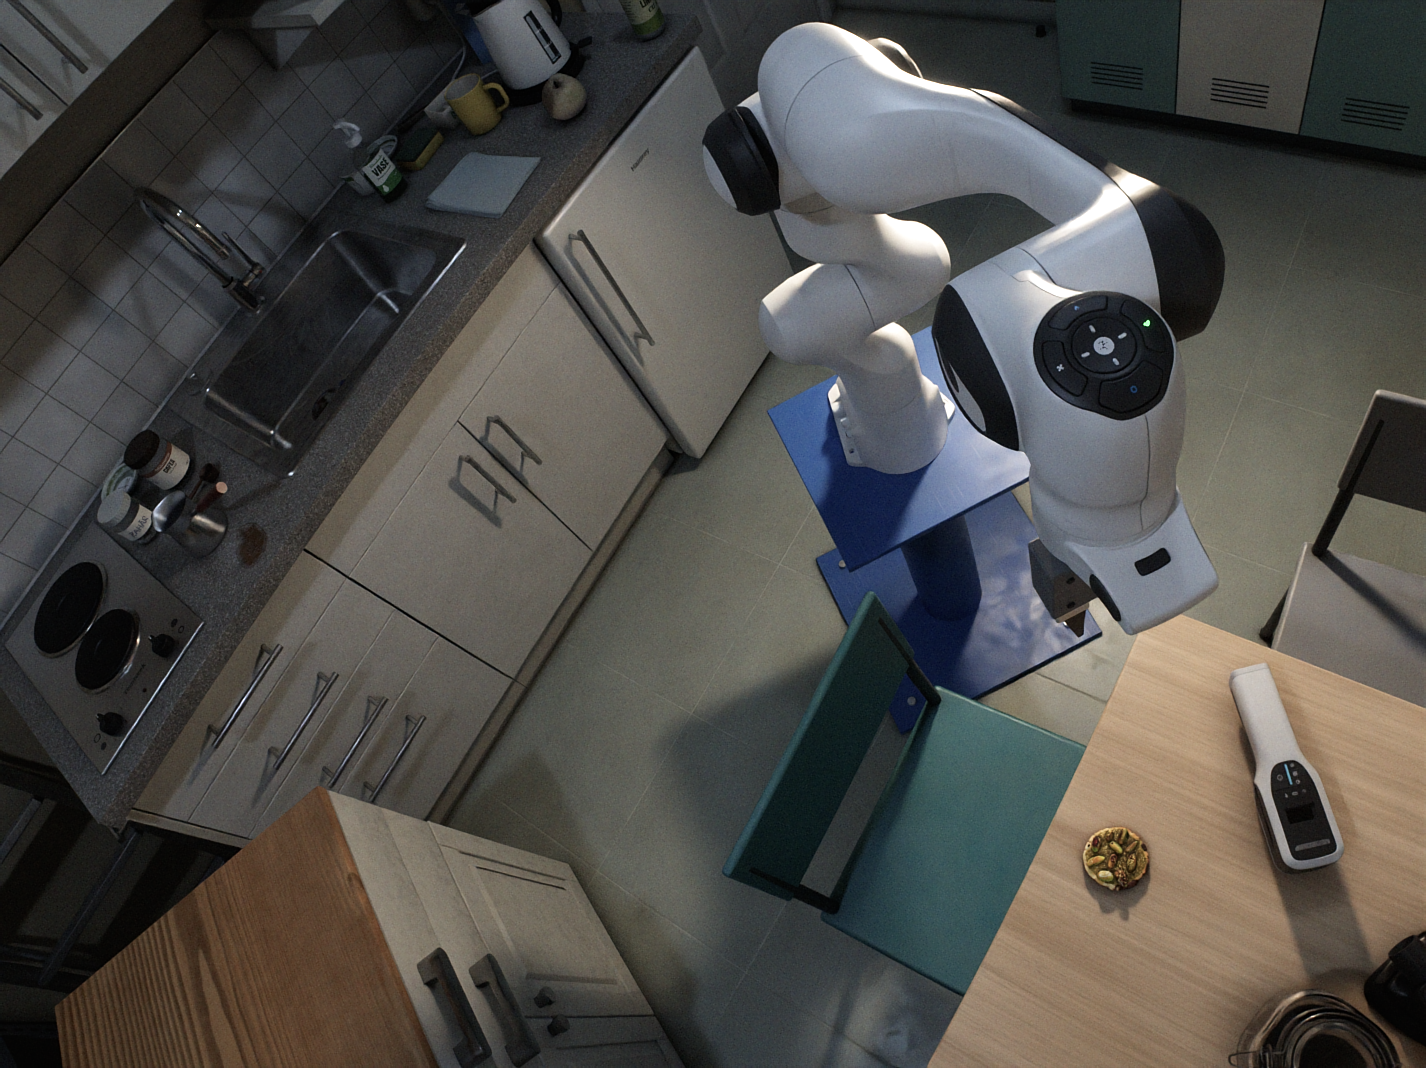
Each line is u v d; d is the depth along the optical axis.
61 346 1.506
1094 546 0.527
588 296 1.756
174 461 1.518
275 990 1.153
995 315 0.490
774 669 1.995
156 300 1.623
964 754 1.331
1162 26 2.025
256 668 1.456
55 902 1.832
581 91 1.621
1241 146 2.226
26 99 1.104
